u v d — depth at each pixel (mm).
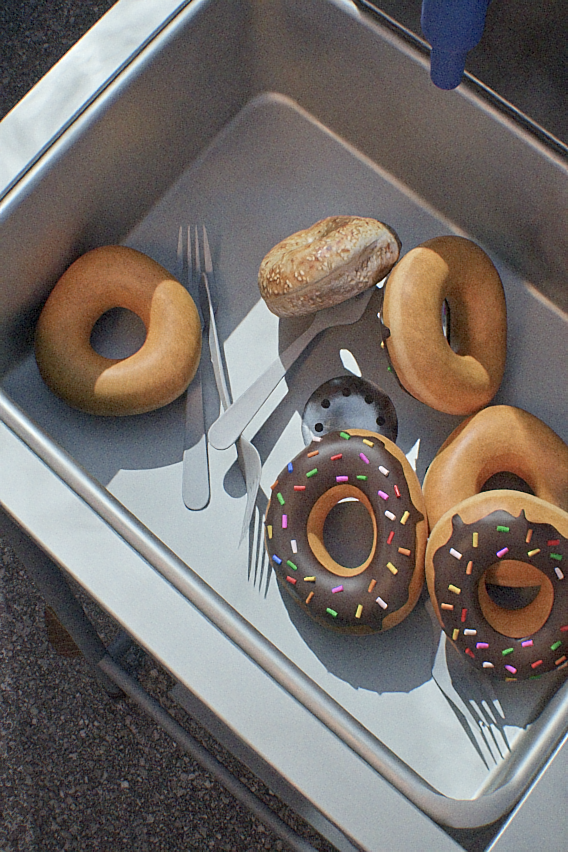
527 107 701
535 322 789
